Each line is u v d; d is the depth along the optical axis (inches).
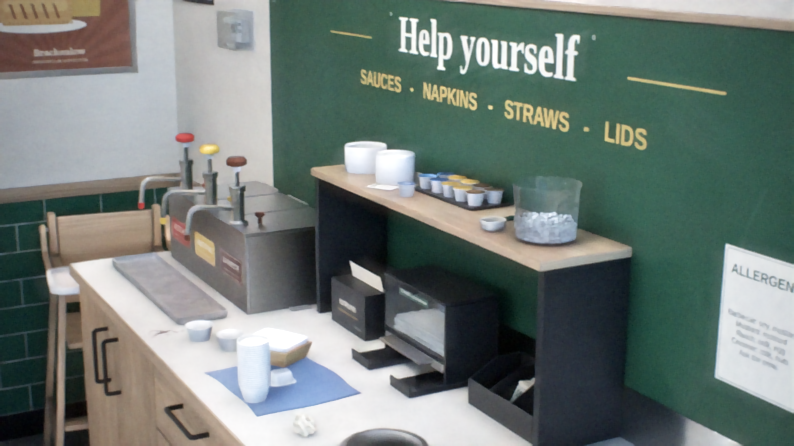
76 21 152.34
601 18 75.85
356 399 85.52
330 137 115.66
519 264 87.95
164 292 111.07
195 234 115.61
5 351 157.32
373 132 107.11
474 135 91.51
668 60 70.63
